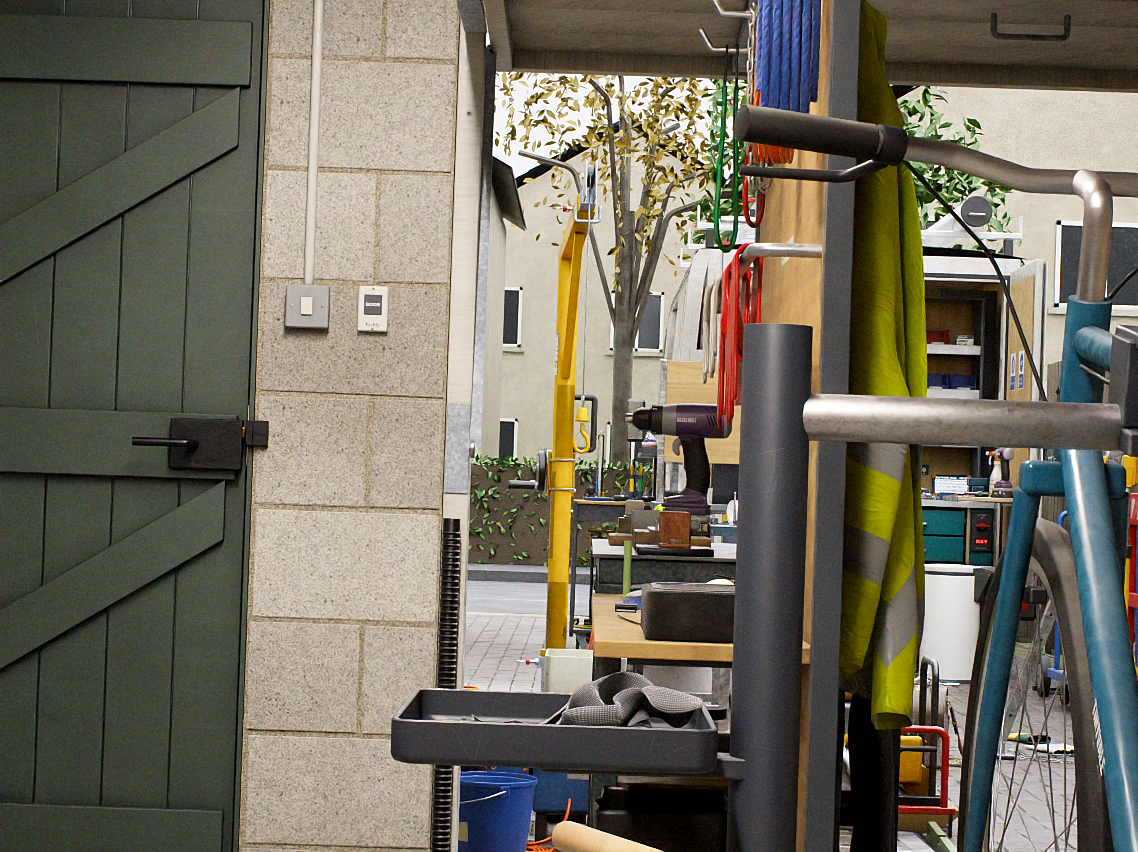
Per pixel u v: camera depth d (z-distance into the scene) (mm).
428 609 5089
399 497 5091
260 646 5088
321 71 5112
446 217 5103
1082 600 2072
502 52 5205
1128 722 1969
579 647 14125
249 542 5098
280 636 5088
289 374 5099
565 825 2578
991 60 5318
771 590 1812
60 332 5132
